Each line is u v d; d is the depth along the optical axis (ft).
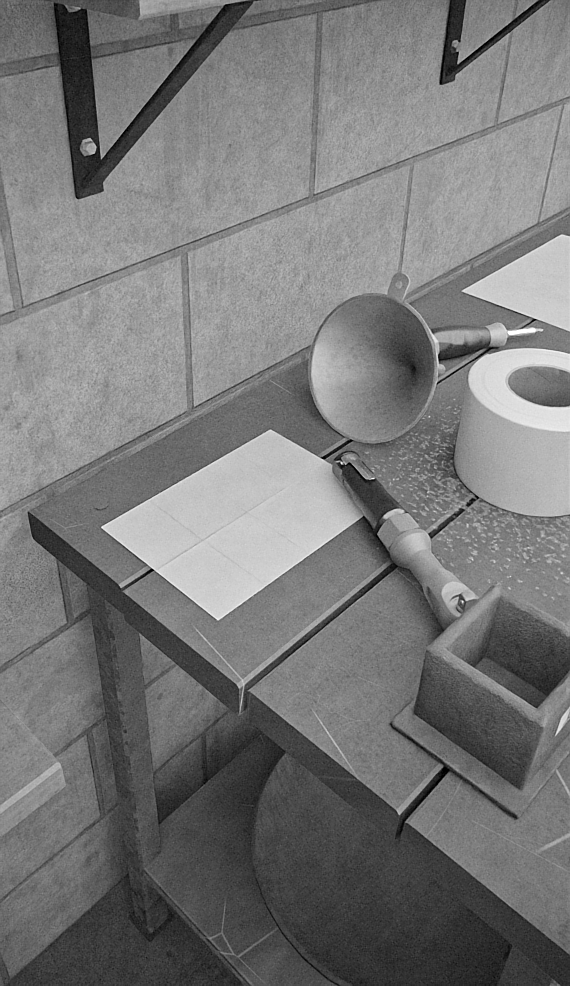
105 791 4.169
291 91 3.074
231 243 3.182
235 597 2.525
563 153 4.816
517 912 1.808
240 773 4.473
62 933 4.454
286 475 2.990
